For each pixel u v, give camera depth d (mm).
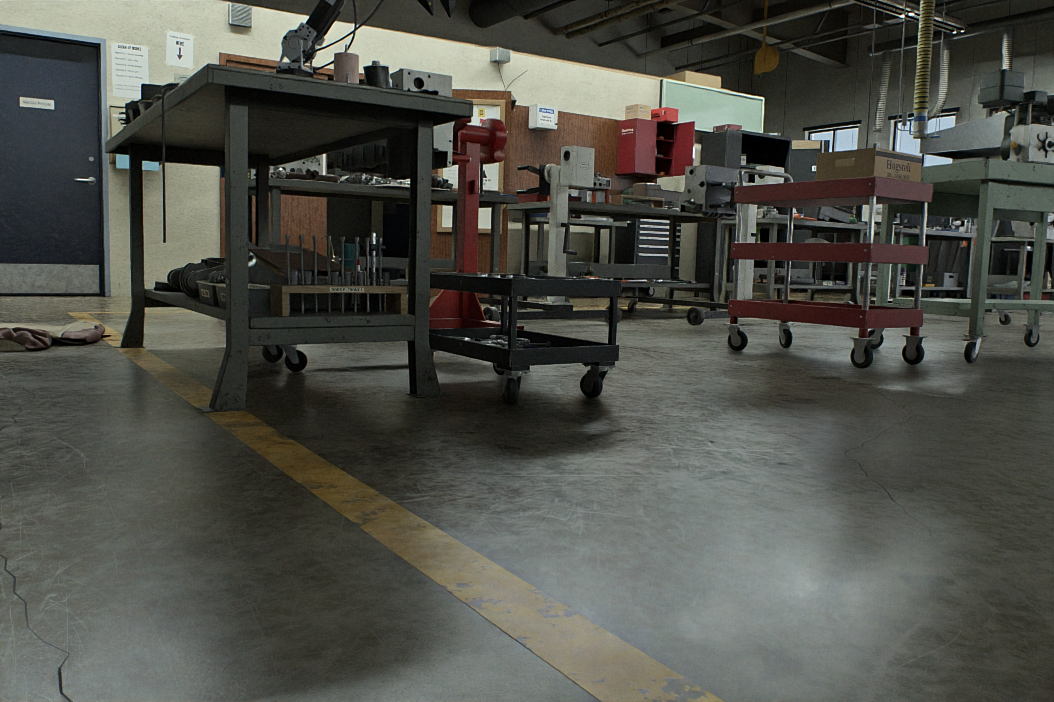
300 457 1697
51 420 1980
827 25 14700
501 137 3339
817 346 4422
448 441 1888
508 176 8418
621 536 1269
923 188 3571
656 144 9960
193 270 2946
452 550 1185
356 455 1731
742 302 4000
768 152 10627
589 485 1553
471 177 3332
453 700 783
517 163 8998
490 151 3366
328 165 10371
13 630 893
